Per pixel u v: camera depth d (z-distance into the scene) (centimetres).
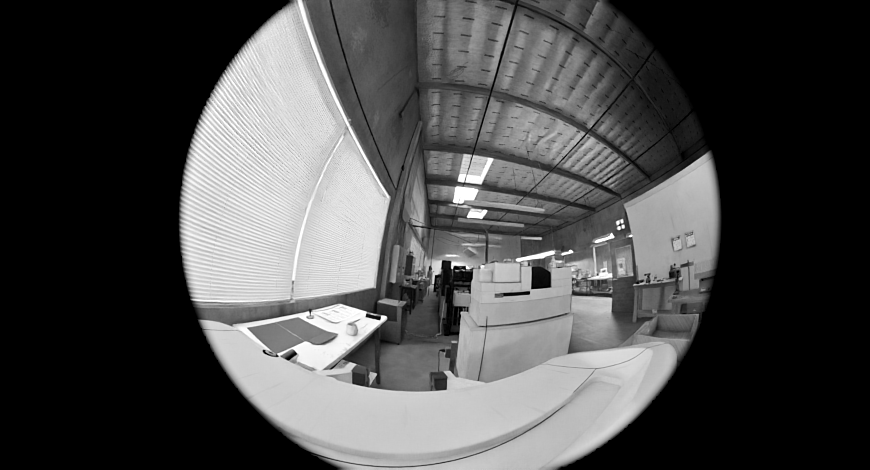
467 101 348.4
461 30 160.5
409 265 443.3
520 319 119.8
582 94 230.0
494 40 175.6
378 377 94.3
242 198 31.6
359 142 148.6
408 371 127.6
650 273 128.1
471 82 291.5
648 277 130.6
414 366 141.1
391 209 306.8
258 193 42.8
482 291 127.0
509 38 161.1
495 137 468.0
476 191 849.6
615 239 615.1
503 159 532.3
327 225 119.0
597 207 793.2
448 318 325.7
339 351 49.4
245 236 34.6
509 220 1242.2
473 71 260.8
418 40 184.8
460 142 509.2
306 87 51.7
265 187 47.3
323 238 113.0
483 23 138.7
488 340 111.5
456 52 214.1
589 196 699.6
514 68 234.6
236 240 28.3
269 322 36.7
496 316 120.2
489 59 224.7
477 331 114.3
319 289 101.9
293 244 75.5
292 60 27.6
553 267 138.3
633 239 207.2
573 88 227.8
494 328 115.0
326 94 73.9
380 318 115.5
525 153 517.4
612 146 324.7
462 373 108.6
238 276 26.5
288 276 67.3
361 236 191.8
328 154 107.8
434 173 714.9
